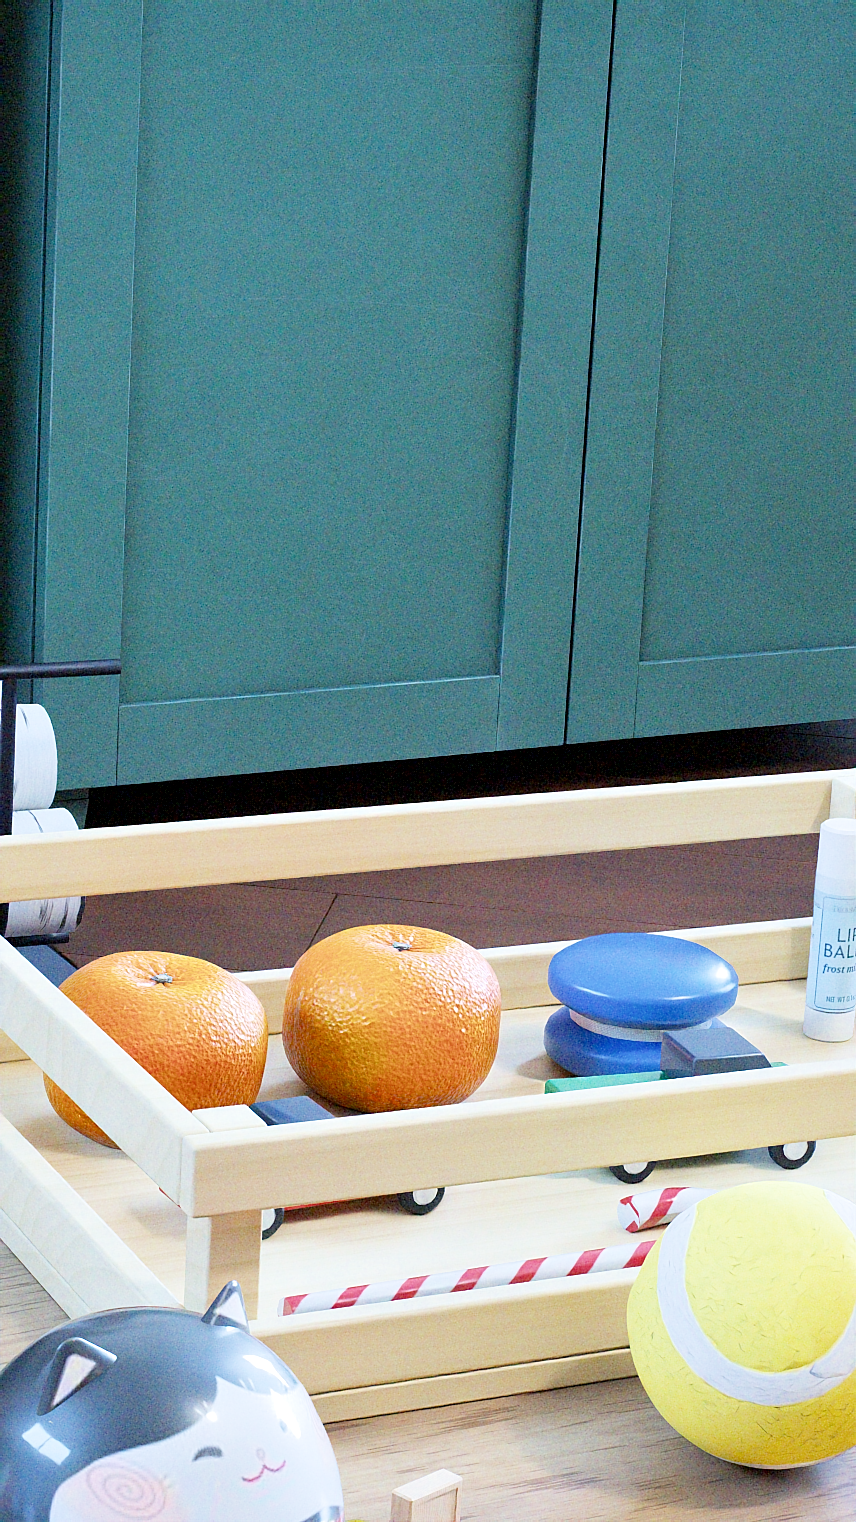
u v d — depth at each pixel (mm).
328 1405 900
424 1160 893
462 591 2864
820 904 1148
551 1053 1117
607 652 2931
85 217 2630
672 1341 868
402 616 2845
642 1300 881
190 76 2648
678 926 2683
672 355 2897
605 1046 1104
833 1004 1153
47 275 2642
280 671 2808
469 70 2750
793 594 3010
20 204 2670
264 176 2695
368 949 1073
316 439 2771
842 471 3000
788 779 1191
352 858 1131
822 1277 862
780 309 2932
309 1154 879
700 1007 1099
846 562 3026
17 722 2410
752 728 3215
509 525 2860
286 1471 747
